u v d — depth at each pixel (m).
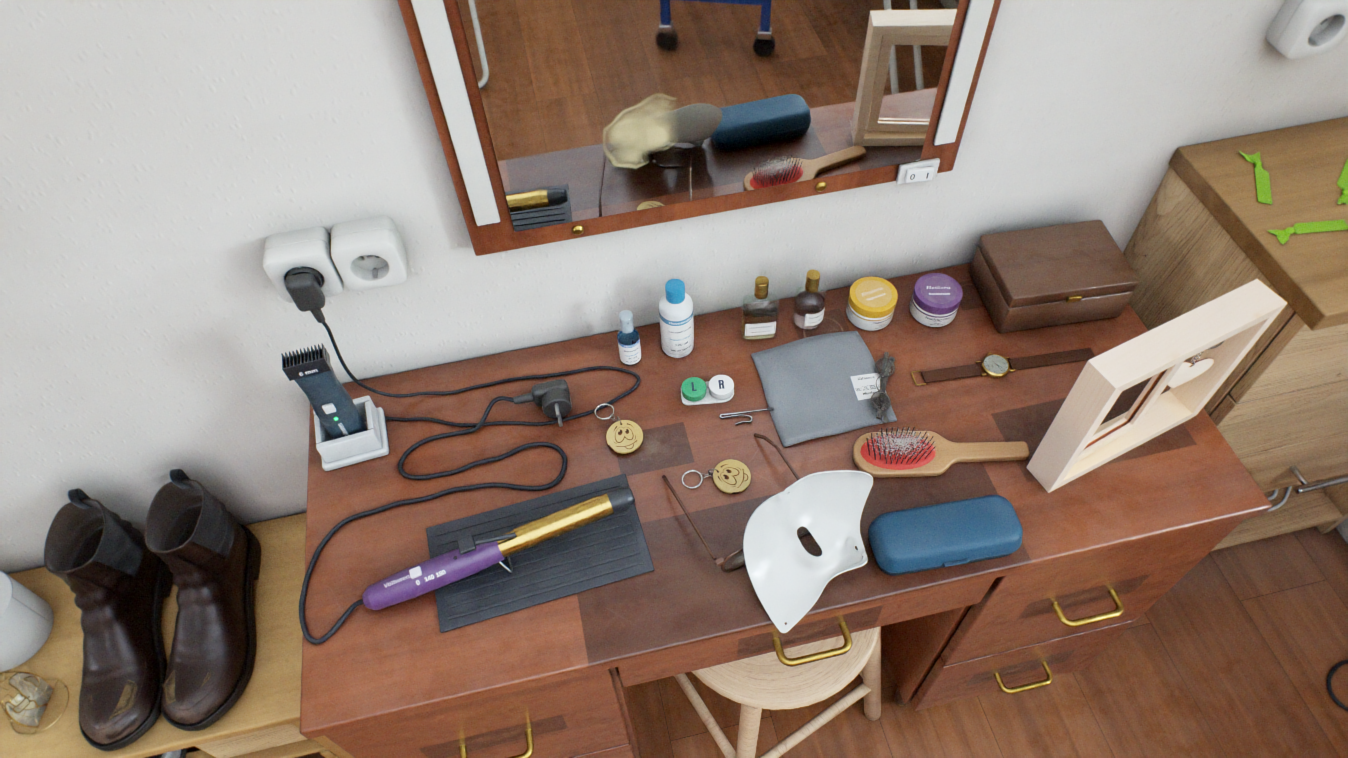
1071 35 0.965
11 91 0.756
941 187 1.111
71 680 1.215
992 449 1.044
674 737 1.584
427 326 1.102
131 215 0.880
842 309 1.195
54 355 1.003
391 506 1.030
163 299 0.974
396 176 0.914
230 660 1.181
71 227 0.875
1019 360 1.131
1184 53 1.023
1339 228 1.050
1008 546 0.944
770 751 1.406
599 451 1.072
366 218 0.947
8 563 1.303
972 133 1.049
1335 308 0.979
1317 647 1.646
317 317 0.964
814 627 0.996
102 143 0.812
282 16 0.757
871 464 1.037
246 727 1.171
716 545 0.993
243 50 0.773
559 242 1.039
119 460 1.174
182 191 0.871
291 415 1.180
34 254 0.891
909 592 0.957
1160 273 1.236
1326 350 1.077
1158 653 1.648
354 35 0.785
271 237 0.934
